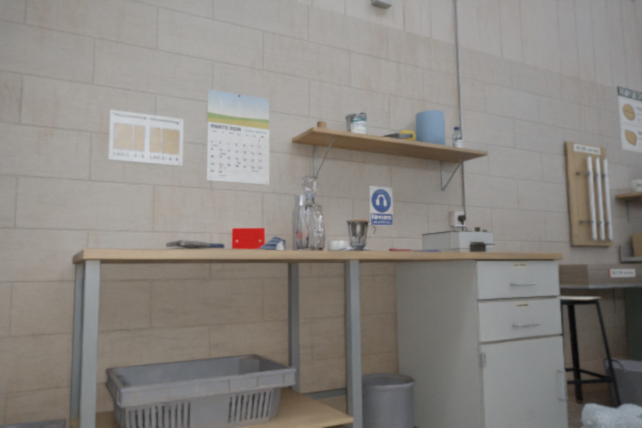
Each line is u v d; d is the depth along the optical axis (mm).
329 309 2496
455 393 2256
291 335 2309
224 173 2302
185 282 2172
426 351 2436
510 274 2268
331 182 2574
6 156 1899
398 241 2742
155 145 2165
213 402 1688
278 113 2468
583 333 3413
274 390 1804
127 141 2112
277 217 2410
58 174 1978
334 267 2534
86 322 1445
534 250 3259
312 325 2443
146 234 2114
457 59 3095
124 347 2031
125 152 2104
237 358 2108
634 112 3972
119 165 2090
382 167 2739
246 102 2389
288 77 2514
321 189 2542
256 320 2309
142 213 2115
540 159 3377
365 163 2688
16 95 1935
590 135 3671
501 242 3121
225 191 2299
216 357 2204
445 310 2332
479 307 2159
